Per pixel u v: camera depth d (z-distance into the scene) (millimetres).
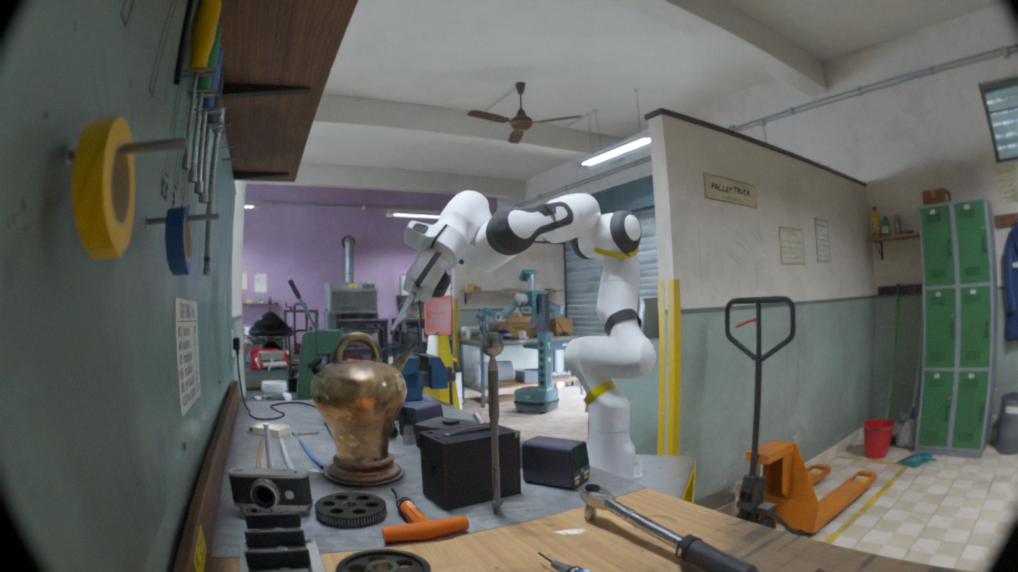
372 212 8724
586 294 7120
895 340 3152
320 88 937
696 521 647
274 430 1127
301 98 974
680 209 2312
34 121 131
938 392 2527
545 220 1123
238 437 1087
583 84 4845
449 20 3565
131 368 311
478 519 714
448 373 1706
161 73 353
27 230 136
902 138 3164
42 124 139
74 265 198
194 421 602
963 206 2391
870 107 3423
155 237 409
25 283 136
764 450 2089
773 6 3088
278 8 625
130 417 292
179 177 518
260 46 728
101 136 165
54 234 168
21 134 120
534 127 5922
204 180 613
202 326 771
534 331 6590
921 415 2634
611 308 1324
